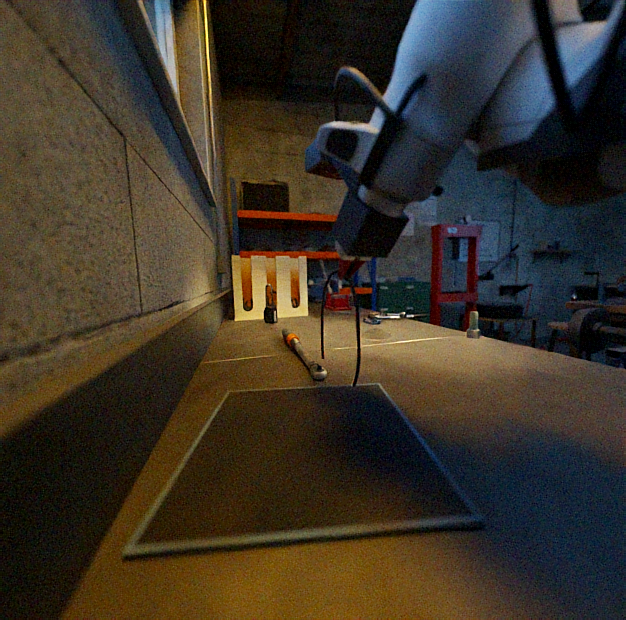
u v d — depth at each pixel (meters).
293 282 1.193
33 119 0.181
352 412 0.292
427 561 0.141
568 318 4.532
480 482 0.194
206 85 1.285
